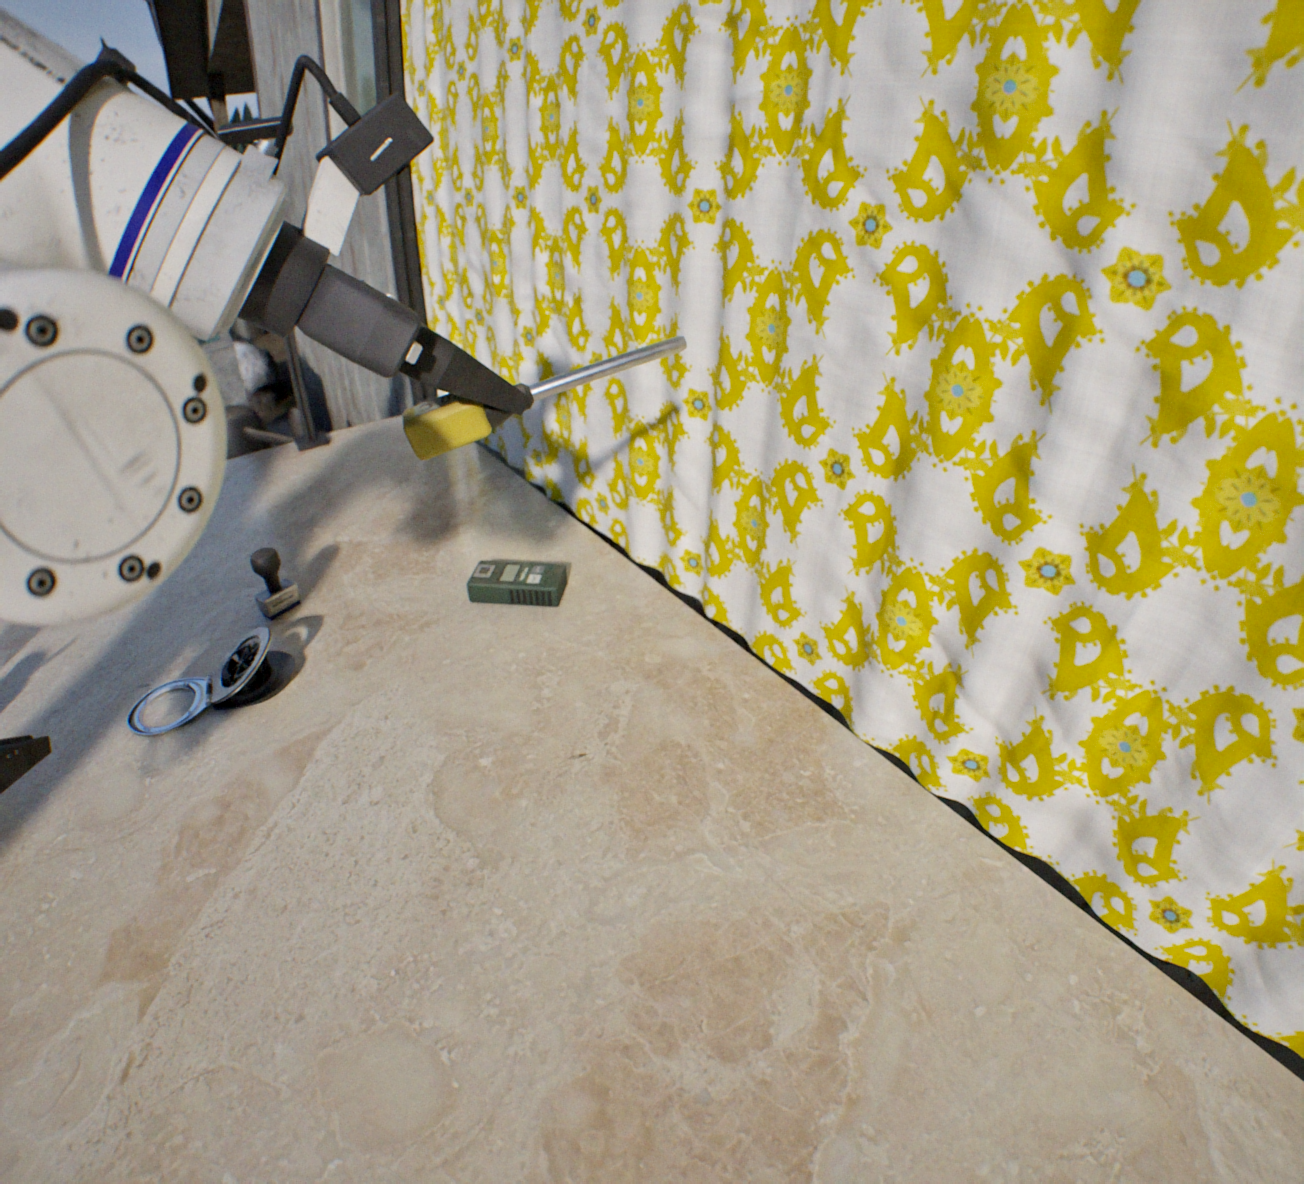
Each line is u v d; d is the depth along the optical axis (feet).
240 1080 1.090
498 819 1.716
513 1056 1.212
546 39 2.101
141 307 0.479
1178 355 0.991
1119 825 1.388
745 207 1.687
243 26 11.771
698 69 1.618
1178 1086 1.090
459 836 1.664
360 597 2.549
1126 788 1.354
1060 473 1.244
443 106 2.975
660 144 1.871
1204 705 1.153
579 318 2.562
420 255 3.827
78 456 0.461
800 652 2.146
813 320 1.637
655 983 1.362
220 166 0.813
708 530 2.355
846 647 1.980
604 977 1.370
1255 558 1.003
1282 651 0.982
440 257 3.542
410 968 1.355
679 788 1.825
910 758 1.884
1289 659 0.971
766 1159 1.057
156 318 0.494
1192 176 0.862
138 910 1.372
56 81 0.638
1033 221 1.114
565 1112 1.125
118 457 0.496
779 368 1.808
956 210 1.235
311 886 1.503
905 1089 1.159
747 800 1.795
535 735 1.976
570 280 2.511
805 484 1.862
